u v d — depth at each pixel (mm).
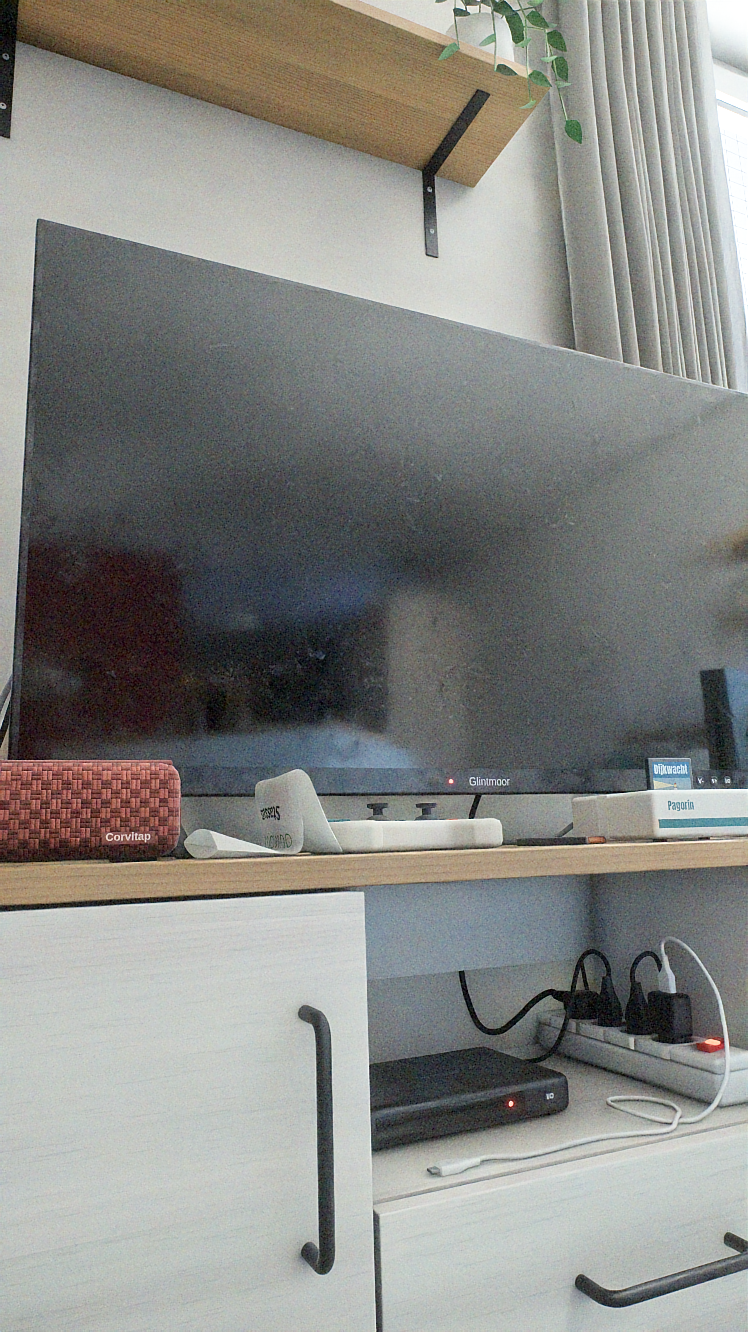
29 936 520
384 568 896
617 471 1057
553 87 1403
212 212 1149
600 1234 636
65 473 779
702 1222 674
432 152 1277
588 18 1428
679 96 1459
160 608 791
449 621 916
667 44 1483
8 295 1014
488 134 1247
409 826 701
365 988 599
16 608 741
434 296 1276
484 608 937
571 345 1371
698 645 1056
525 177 1401
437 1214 589
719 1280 670
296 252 1191
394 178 1288
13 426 987
